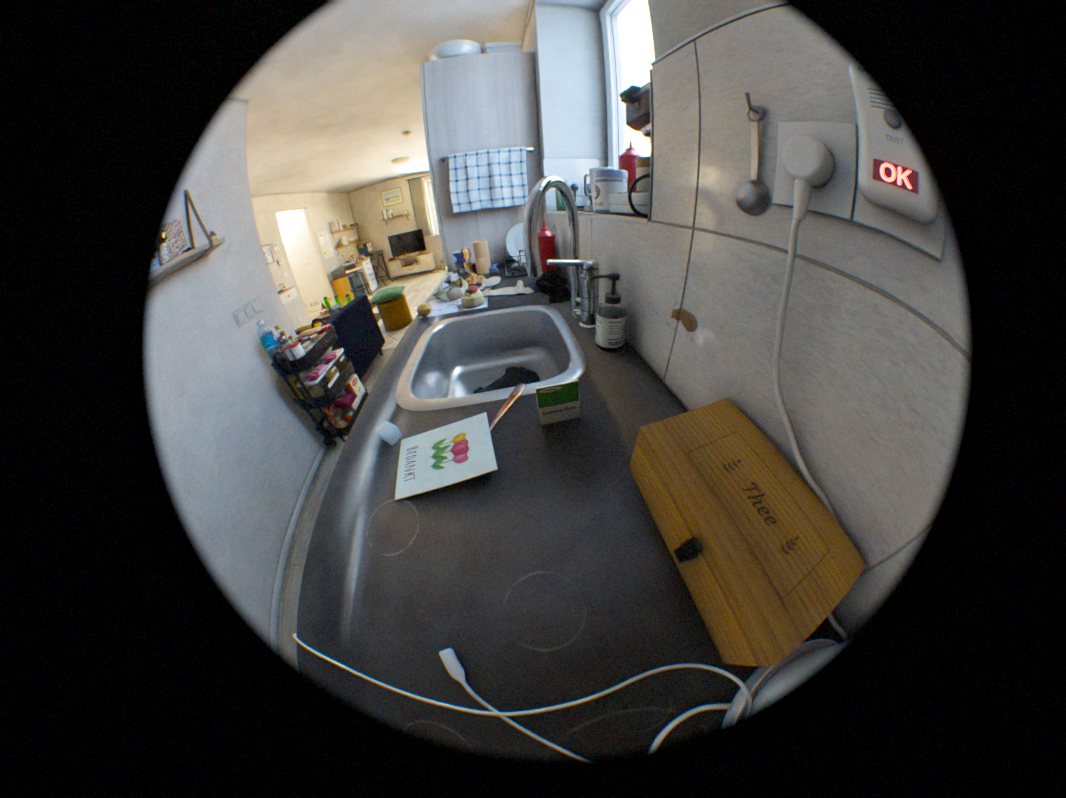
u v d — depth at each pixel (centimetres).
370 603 13.9
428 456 30.5
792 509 13.9
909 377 7.0
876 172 5.0
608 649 12.4
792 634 5.5
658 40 19.4
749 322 23.1
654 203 35.2
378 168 320.5
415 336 63.3
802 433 17.3
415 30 56.7
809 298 15.6
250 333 78.2
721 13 8.8
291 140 106.9
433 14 48.5
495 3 50.9
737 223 21.6
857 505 10.0
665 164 29.7
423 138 245.5
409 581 17.1
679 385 38.3
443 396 63.7
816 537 11.0
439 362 67.0
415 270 526.6
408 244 507.2
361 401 141.4
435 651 11.4
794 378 18.2
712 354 29.9
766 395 21.8
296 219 301.5
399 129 193.8
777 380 18.4
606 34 62.8
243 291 72.4
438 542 21.3
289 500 81.0
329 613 11.1
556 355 70.0
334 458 121.5
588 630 14.1
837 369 13.6
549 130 94.6
